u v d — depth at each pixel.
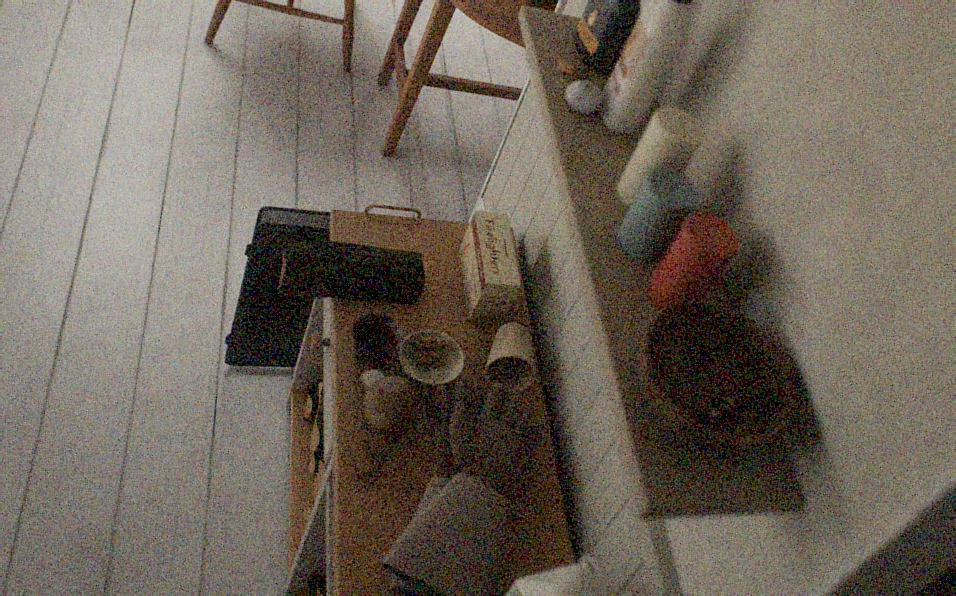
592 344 1.530
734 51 1.250
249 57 2.857
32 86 2.454
